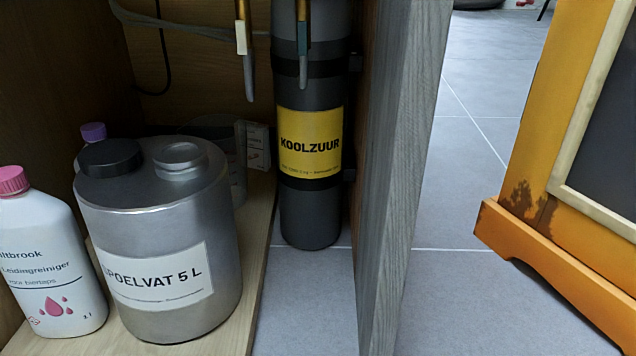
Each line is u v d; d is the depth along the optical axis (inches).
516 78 61.76
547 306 25.92
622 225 21.73
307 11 18.67
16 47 22.21
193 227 18.57
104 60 30.96
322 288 26.97
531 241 26.74
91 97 29.32
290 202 27.74
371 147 18.80
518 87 58.56
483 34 84.17
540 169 25.60
